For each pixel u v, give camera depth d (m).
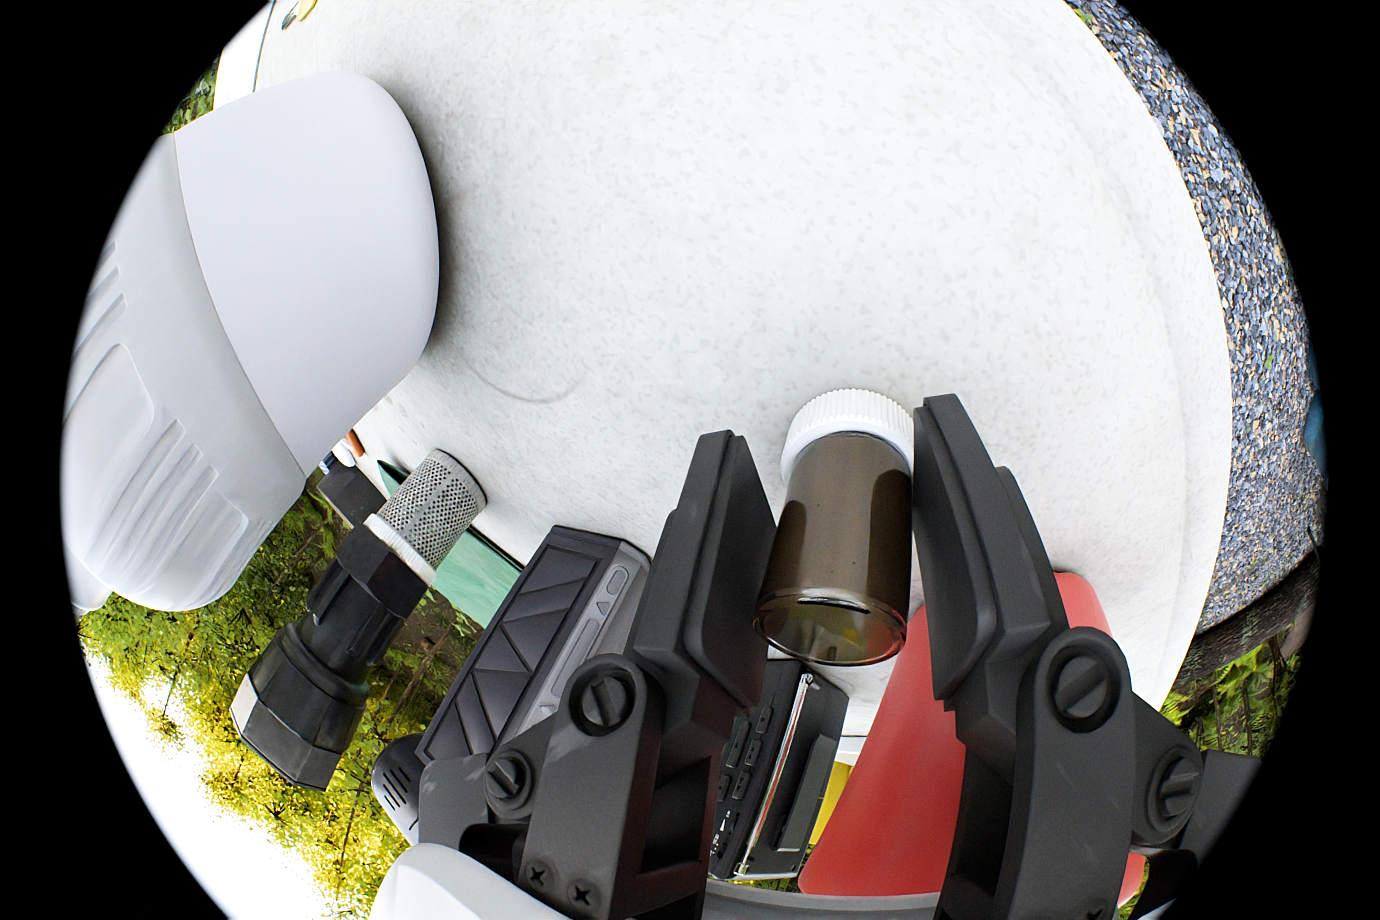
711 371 0.080
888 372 0.064
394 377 0.082
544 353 0.093
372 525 0.126
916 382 0.063
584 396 0.099
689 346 0.077
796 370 0.072
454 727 0.096
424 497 0.144
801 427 0.069
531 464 0.135
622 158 0.051
